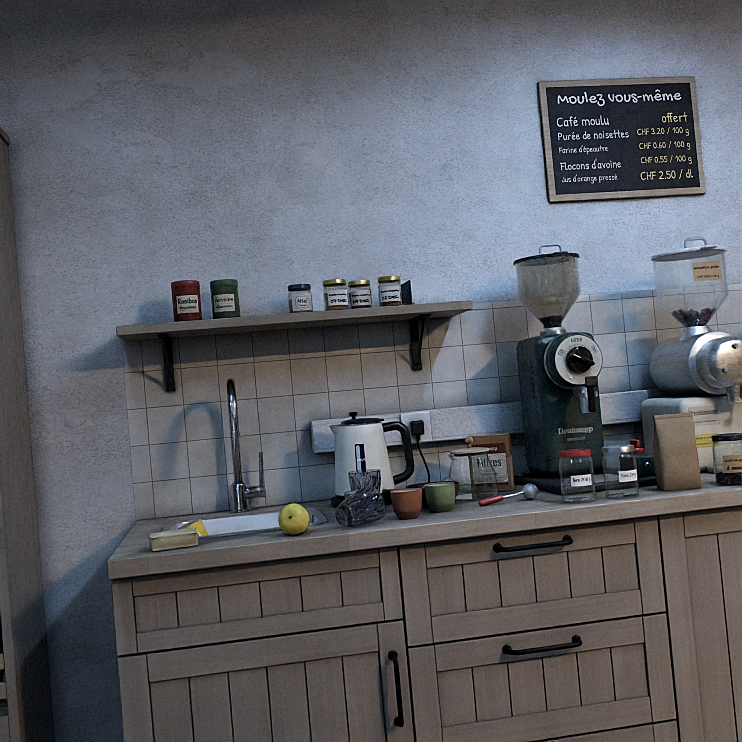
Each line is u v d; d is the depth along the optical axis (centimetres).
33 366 241.5
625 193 269.3
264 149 253.7
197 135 250.9
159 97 249.6
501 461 235.7
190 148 250.4
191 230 249.6
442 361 259.5
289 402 251.9
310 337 253.6
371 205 258.1
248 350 250.7
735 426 238.9
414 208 260.1
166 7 250.9
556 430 236.1
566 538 199.0
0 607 202.0
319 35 257.6
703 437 237.3
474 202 263.0
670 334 271.1
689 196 274.1
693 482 208.6
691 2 276.7
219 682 187.2
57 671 239.4
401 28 261.6
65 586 240.6
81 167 245.5
